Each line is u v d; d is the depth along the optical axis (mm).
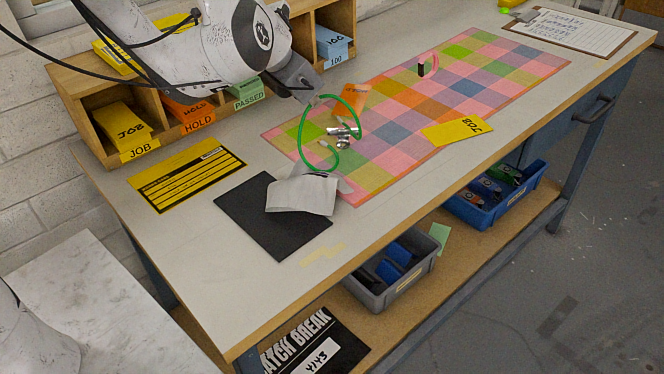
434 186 899
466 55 1283
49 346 620
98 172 975
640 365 1506
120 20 555
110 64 921
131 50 597
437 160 956
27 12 931
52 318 730
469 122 1046
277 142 1024
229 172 956
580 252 1854
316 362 1330
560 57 1252
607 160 2261
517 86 1152
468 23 1440
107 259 814
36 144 1033
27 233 1124
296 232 819
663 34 2998
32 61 946
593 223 1965
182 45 627
